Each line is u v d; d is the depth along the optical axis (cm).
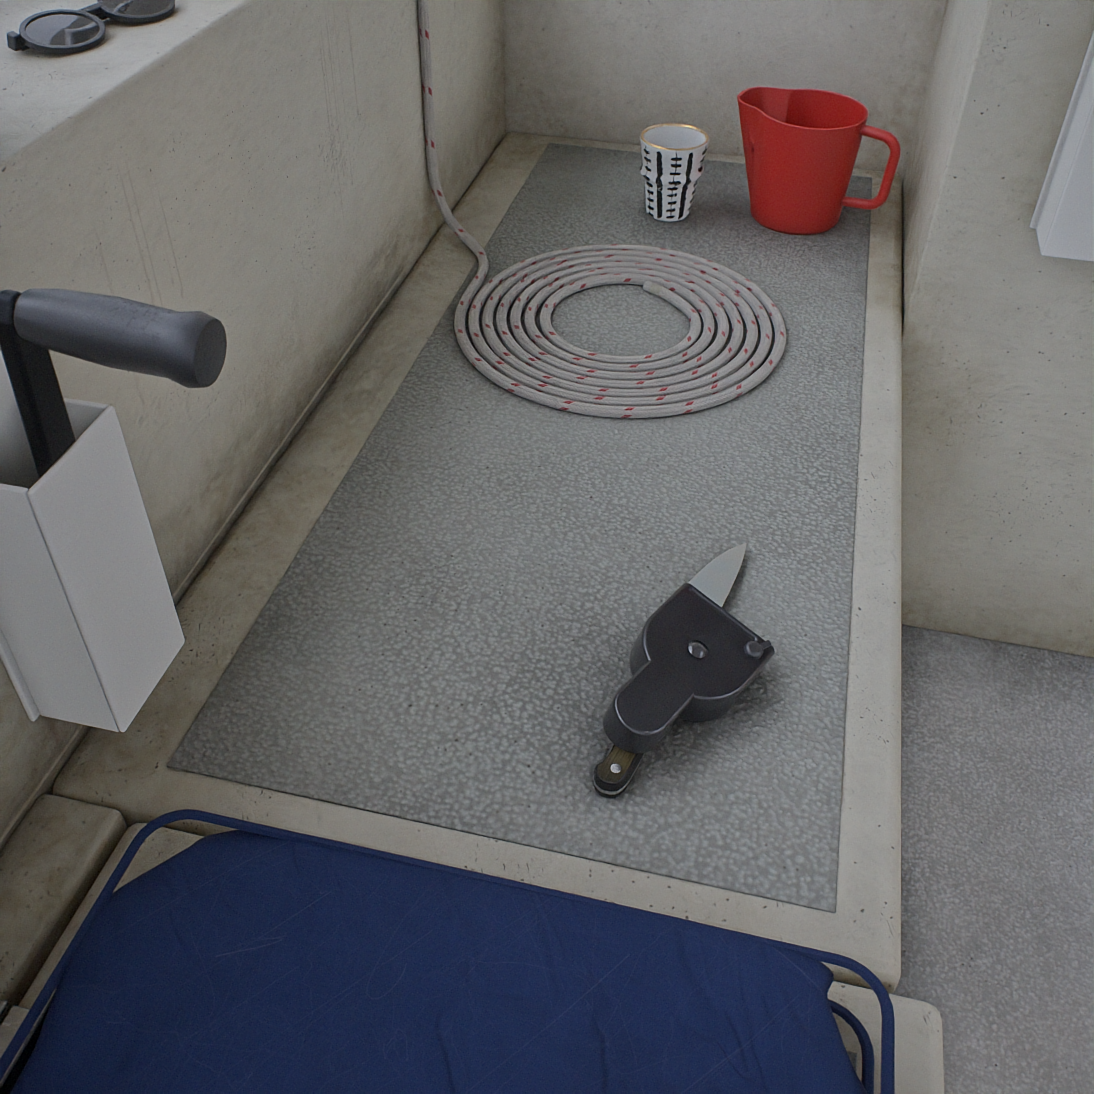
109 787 70.4
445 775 71.3
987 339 115.9
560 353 107.7
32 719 67.7
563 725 74.5
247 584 84.5
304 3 87.7
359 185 105.0
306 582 84.5
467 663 78.5
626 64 143.4
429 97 117.5
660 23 139.1
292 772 71.3
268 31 82.8
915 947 111.0
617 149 147.8
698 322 112.4
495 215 132.5
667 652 73.4
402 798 69.9
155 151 70.9
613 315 115.0
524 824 68.6
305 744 73.0
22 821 68.5
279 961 55.4
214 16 76.3
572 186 138.6
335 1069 51.3
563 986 54.8
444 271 121.9
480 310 114.6
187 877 59.1
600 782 69.3
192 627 81.0
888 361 109.3
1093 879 117.0
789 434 99.7
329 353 104.7
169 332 48.9
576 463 96.1
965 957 110.3
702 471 95.5
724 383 104.1
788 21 135.4
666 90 144.3
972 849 119.6
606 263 121.5
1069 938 112.0
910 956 110.3
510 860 66.8
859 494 93.6
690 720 73.5
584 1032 53.1
